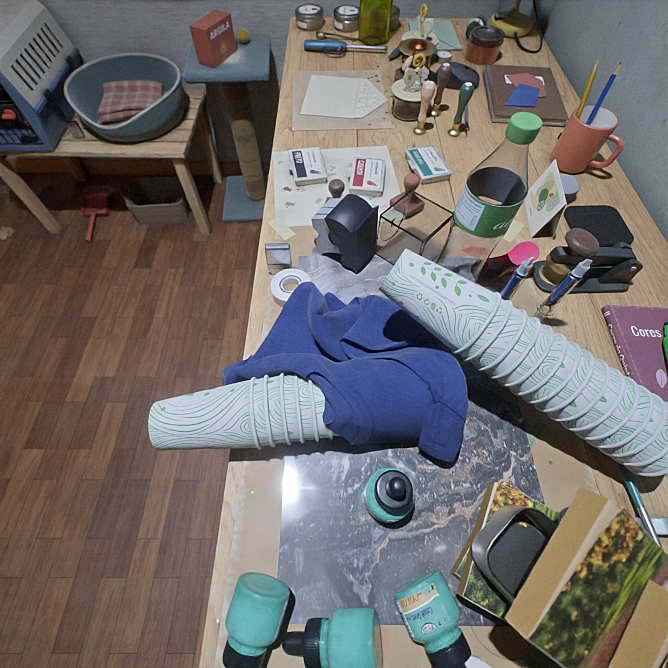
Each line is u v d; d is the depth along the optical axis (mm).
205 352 1344
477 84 834
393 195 662
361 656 302
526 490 415
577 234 498
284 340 508
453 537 391
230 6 1281
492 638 351
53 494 1103
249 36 1263
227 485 417
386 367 403
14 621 953
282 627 354
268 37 1306
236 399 387
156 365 1317
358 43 953
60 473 1133
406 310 403
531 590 253
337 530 394
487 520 355
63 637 937
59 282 1501
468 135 755
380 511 368
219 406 384
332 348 469
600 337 517
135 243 1610
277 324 517
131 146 1302
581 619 249
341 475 422
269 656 343
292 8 1283
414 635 322
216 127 1643
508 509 339
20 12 1199
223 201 1748
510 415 458
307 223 625
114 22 1323
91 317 1417
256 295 550
